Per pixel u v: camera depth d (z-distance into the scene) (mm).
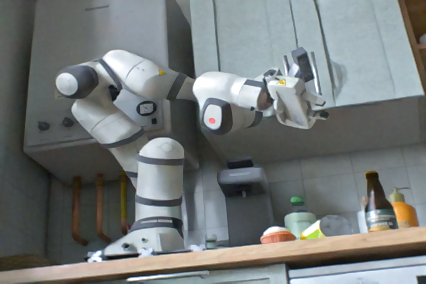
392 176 2255
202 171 2415
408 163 2266
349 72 2111
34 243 2311
